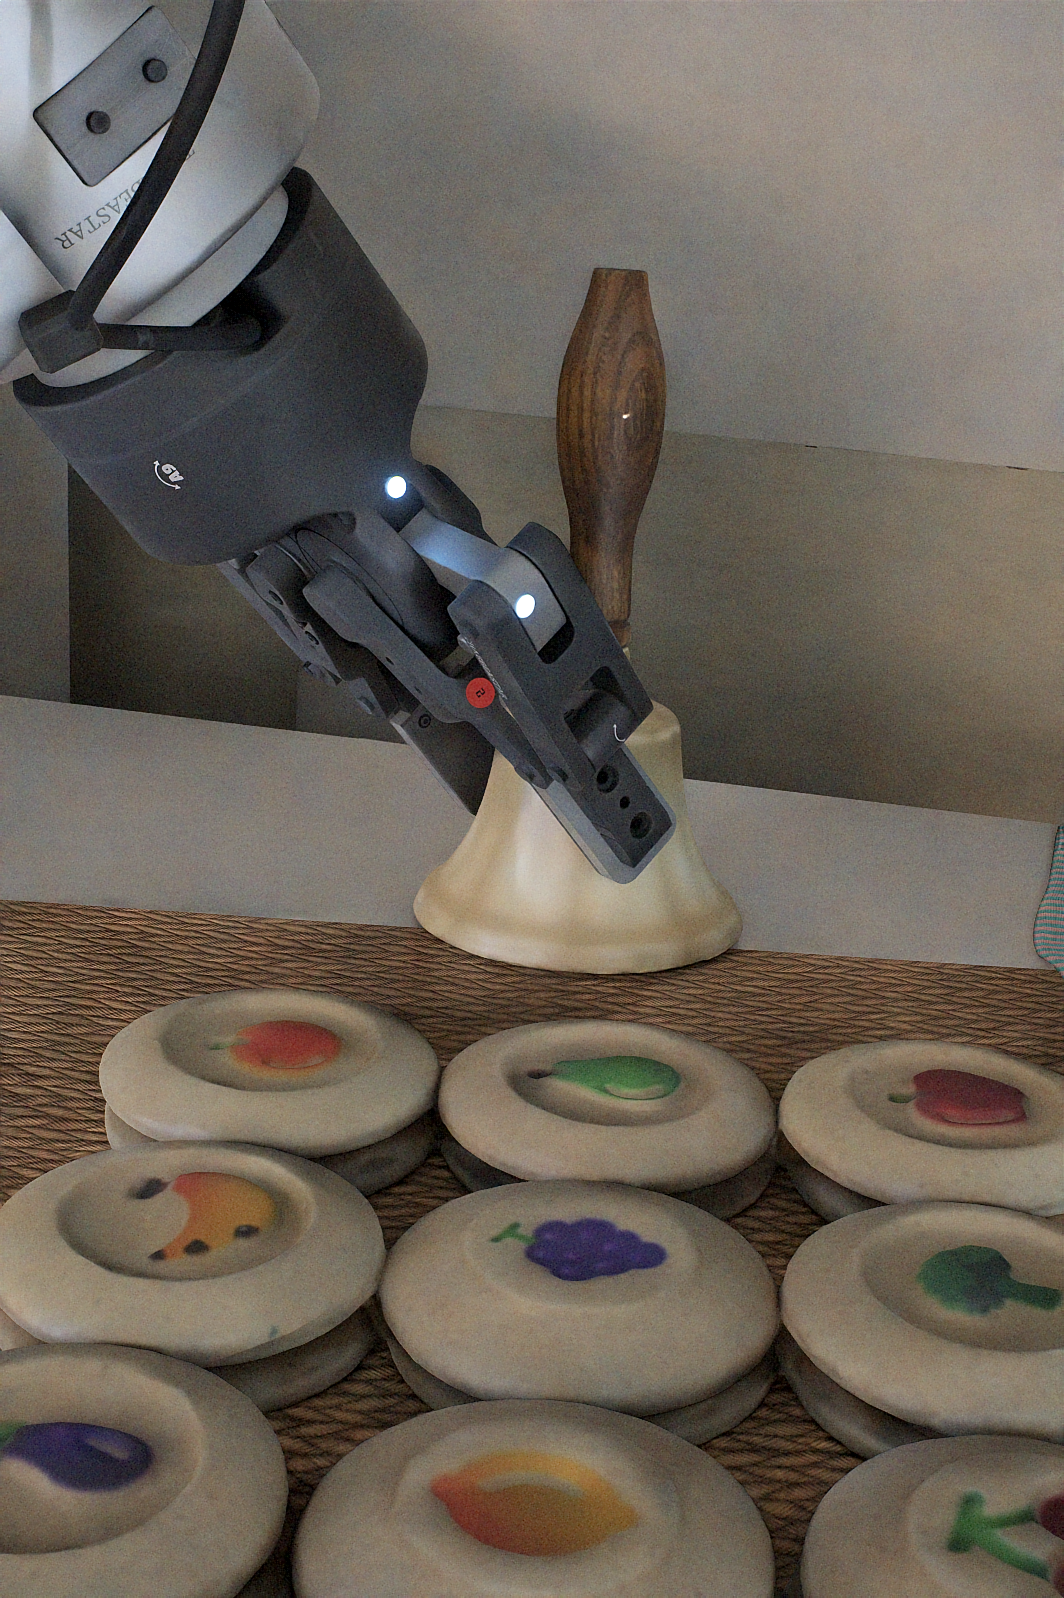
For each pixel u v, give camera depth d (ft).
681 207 2.951
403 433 1.421
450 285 3.072
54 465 2.956
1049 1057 1.564
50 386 1.397
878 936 1.792
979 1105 1.341
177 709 3.387
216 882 1.818
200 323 1.333
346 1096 1.312
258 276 1.338
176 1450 0.978
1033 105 2.789
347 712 3.217
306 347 1.360
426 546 1.432
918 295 2.901
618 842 1.599
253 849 1.896
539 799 1.673
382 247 3.082
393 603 1.478
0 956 1.622
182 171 1.243
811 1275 1.153
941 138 2.832
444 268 3.067
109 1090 1.328
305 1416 1.106
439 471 1.520
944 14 2.784
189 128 1.051
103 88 1.207
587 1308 1.102
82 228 1.231
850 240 2.903
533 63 2.945
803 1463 1.093
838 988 1.659
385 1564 0.921
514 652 1.396
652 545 3.097
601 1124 1.300
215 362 1.333
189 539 1.421
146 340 1.224
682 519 3.073
